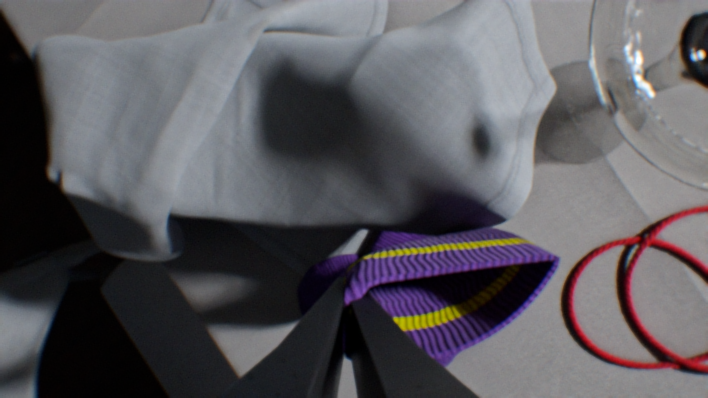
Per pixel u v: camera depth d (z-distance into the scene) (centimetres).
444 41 15.5
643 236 25.8
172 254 27.7
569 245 26.7
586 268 26.6
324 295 11.1
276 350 8.5
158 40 20.9
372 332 9.3
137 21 31.6
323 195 19.1
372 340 8.9
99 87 21.7
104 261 123.2
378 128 16.1
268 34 19.9
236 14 29.7
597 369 27.0
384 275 11.4
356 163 17.5
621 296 26.3
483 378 28.6
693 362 25.2
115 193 21.9
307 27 22.6
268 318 31.5
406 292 15.2
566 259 26.8
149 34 31.4
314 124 18.1
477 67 15.7
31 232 127.9
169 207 21.6
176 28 30.9
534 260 12.0
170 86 20.3
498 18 16.1
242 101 20.7
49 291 58.5
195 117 20.1
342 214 19.4
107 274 76.5
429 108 15.4
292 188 19.7
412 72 15.3
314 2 21.7
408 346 8.7
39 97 122.8
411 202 18.1
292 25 21.4
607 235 26.2
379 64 15.7
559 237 26.8
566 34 25.6
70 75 21.9
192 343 70.1
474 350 28.6
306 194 19.5
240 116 20.8
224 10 29.9
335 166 18.1
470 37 15.7
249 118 20.7
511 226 27.3
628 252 26.0
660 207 25.4
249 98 20.5
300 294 30.4
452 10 16.4
